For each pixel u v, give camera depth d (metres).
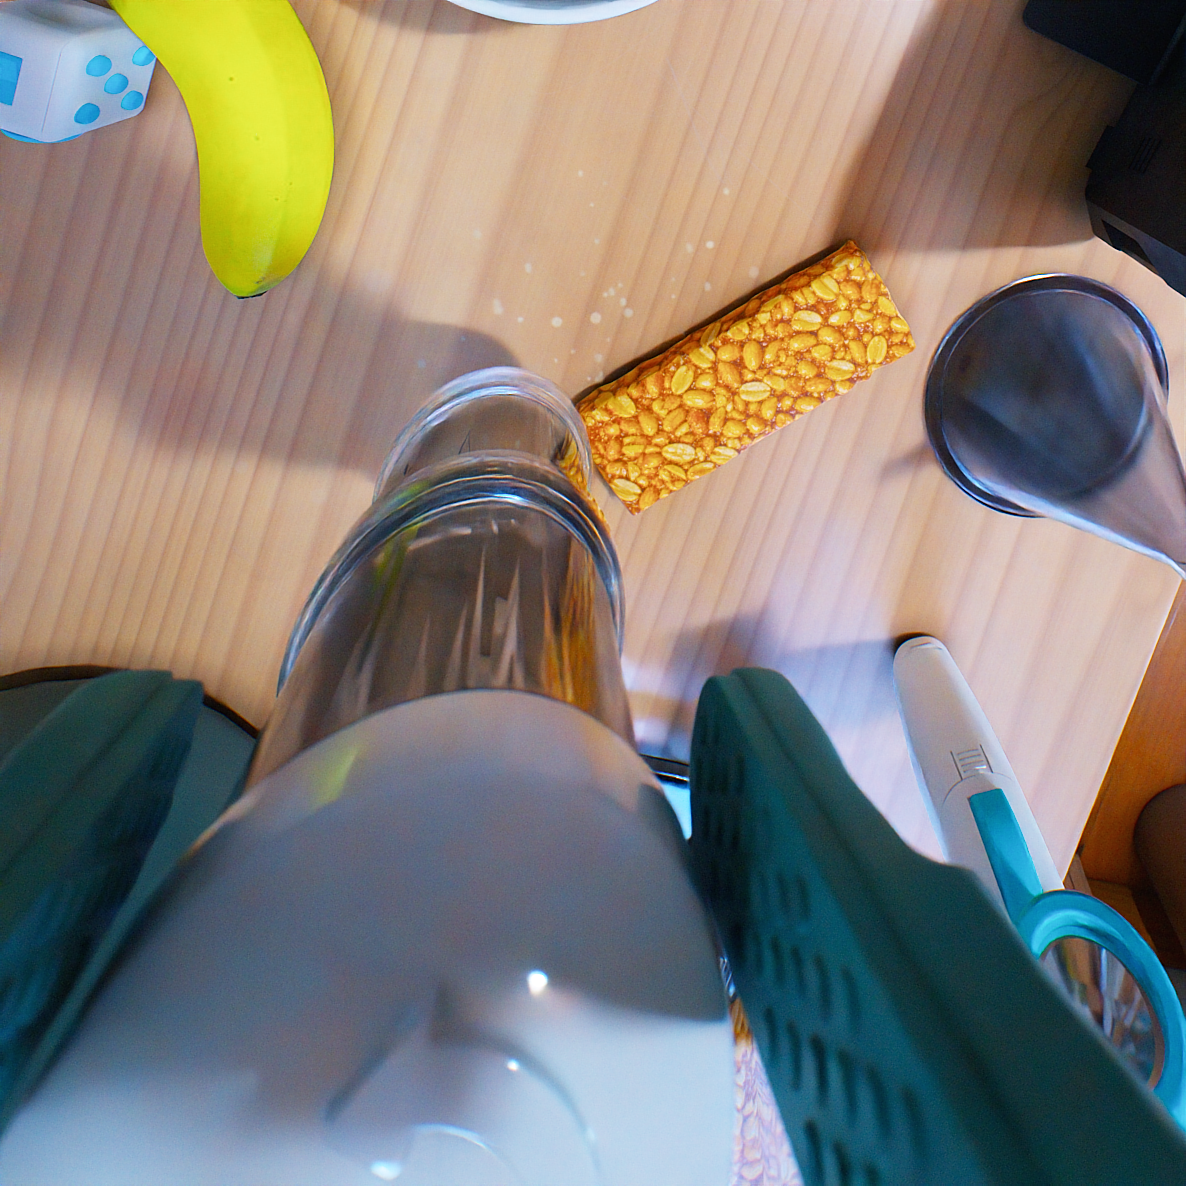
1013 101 0.248
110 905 0.057
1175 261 0.172
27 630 0.227
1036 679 0.268
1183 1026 0.135
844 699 0.260
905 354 0.236
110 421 0.224
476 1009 0.050
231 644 0.234
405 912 0.052
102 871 0.053
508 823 0.056
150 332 0.223
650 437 0.229
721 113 0.237
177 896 0.053
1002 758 0.210
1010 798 0.197
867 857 0.056
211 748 0.219
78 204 0.218
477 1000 0.051
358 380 0.231
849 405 0.251
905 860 0.056
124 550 0.228
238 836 0.055
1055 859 0.276
